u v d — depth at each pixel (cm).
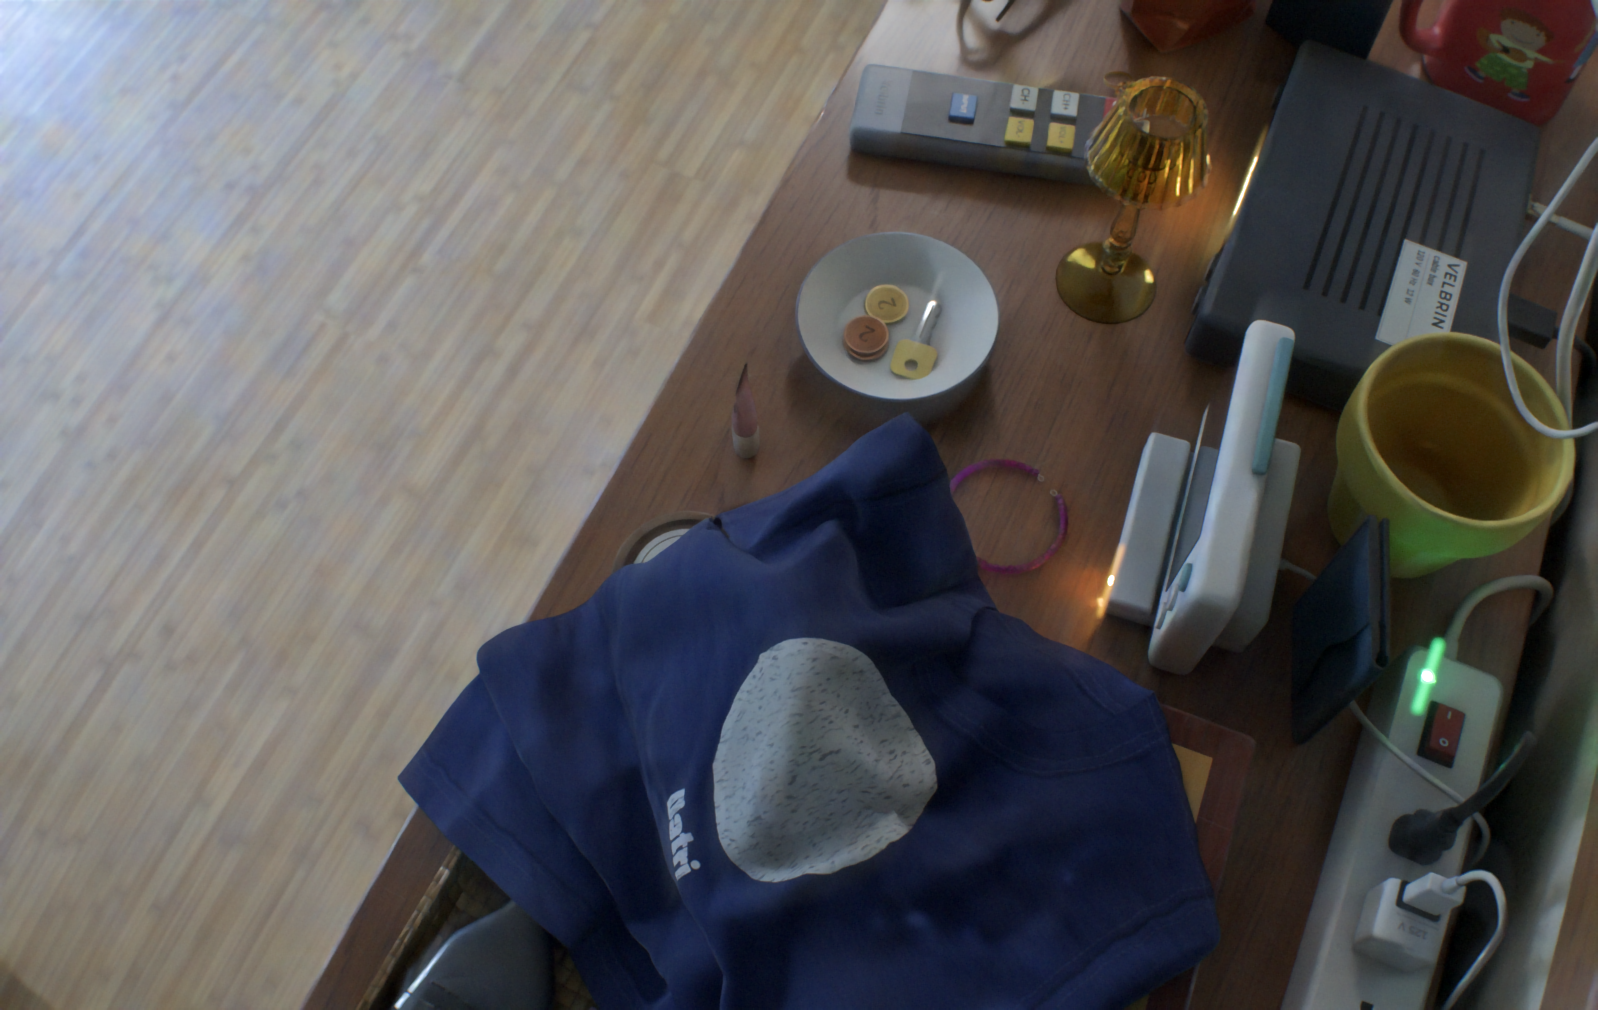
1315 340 69.2
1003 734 55.5
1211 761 56.1
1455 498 68.4
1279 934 60.3
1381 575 57.0
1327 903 58.4
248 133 191.5
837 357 72.0
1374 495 60.9
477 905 60.3
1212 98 81.8
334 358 174.8
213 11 202.6
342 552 162.8
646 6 202.4
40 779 150.0
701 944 56.4
